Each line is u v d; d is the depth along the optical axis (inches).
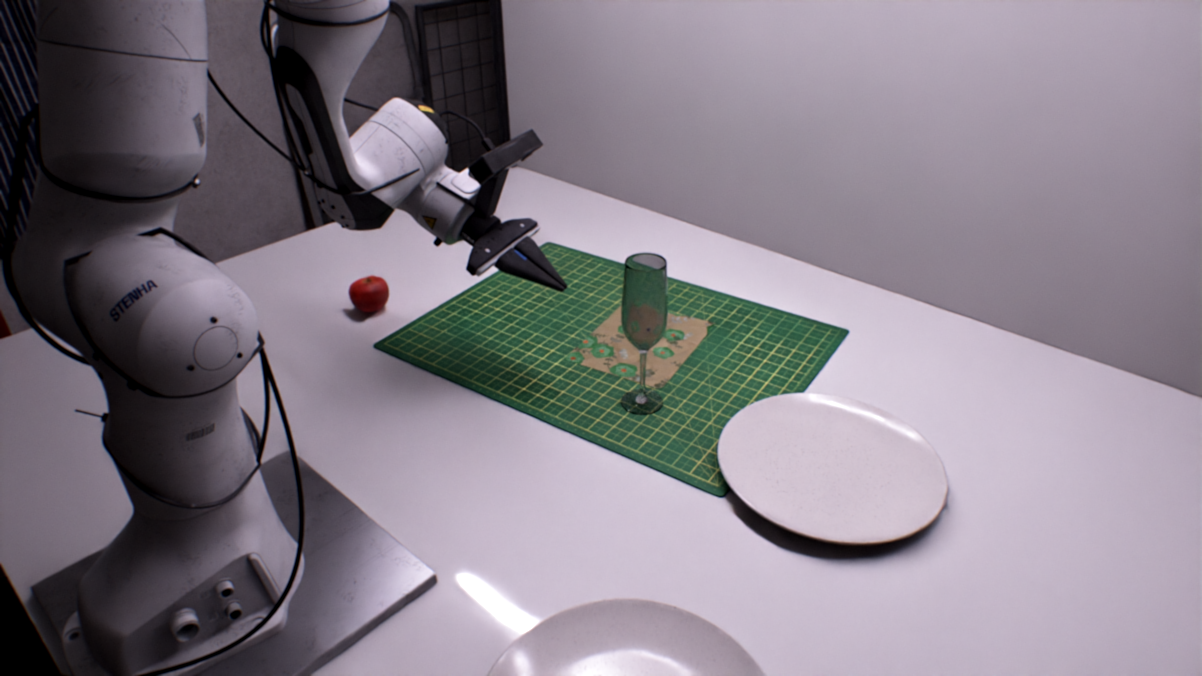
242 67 78.09
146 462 25.49
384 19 31.35
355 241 60.60
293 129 81.69
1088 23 39.49
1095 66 40.02
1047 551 33.33
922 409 41.93
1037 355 46.30
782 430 39.89
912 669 28.58
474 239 40.73
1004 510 35.45
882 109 48.60
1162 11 37.22
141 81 21.22
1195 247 40.09
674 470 37.81
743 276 55.15
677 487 36.96
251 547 28.61
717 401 42.51
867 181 51.17
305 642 29.12
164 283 21.69
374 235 61.52
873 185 50.99
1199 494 36.14
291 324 49.99
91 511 35.77
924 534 34.26
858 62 48.47
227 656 28.50
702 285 54.05
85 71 20.66
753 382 43.99
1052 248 44.96
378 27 31.19
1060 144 42.56
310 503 35.40
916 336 48.21
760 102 54.28
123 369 21.89
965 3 43.03
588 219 63.84
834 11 48.23
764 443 39.04
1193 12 36.43
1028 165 44.10
